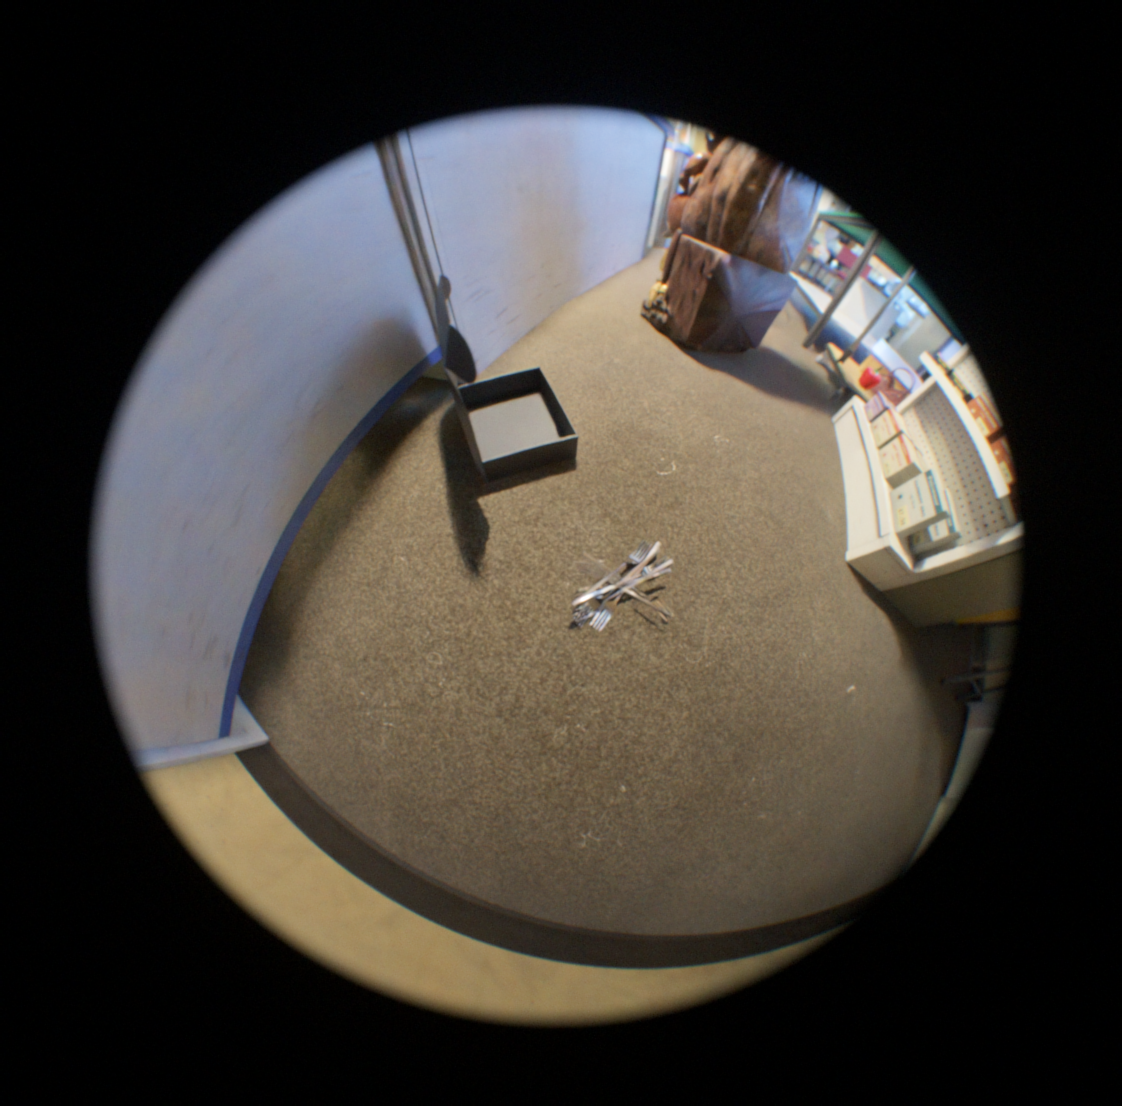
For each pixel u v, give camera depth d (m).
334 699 0.386
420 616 0.432
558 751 0.377
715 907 0.245
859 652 0.401
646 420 0.544
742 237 0.251
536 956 0.164
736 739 0.372
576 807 0.348
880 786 0.281
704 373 0.608
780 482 0.512
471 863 0.307
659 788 0.354
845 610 0.429
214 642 0.232
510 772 0.366
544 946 0.191
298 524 0.363
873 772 0.302
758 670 0.405
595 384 0.575
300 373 0.236
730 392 0.590
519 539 0.468
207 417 0.137
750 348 0.681
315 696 0.384
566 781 0.362
